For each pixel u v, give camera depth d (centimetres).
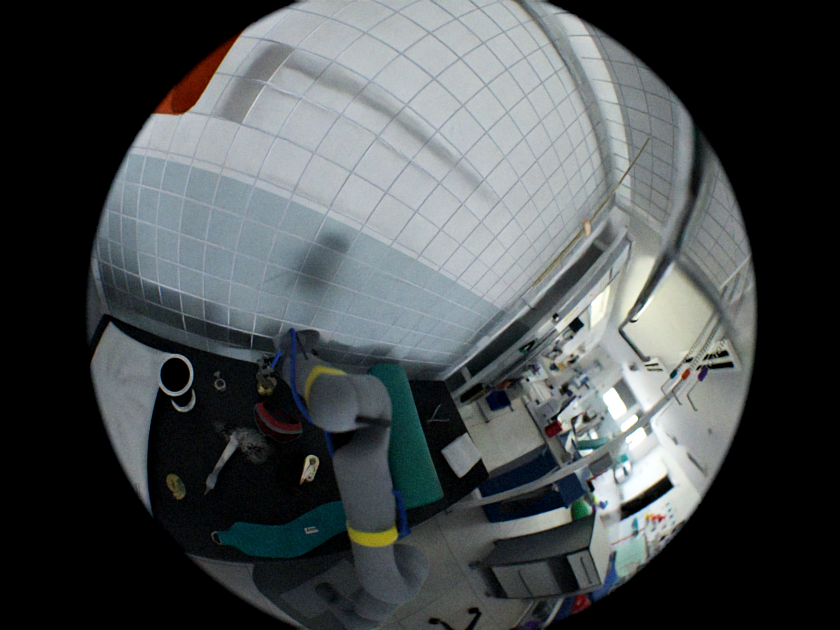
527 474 101.7
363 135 35.3
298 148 31.5
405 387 83.2
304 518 29.9
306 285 60.0
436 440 83.0
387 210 53.1
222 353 61.3
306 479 39.1
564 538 48.1
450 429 93.5
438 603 31.8
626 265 106.1
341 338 84.2
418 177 48.6
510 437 214.0
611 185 61.9
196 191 23.1
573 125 41.0
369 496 16.6
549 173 57.4
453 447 79.1
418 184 50.2
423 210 56.8
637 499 199.2
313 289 62.2
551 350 188.3
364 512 15.5
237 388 44.0
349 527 14.9
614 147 48.8
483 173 52.7
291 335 29.6
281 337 29.1
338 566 30.1
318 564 27.4
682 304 79.2
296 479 36.8
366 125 33.6
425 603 31.0
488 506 110.7
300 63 14.3
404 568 13.1
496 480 115.9
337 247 55.5
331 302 69.0
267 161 29.9
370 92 27.1
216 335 54.5
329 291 65.4
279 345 28.4
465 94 32.0
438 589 42.7
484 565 57.4
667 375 161.1
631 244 82.7
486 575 52.1
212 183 25.0
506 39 15.5
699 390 66.8
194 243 31.3
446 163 47.5
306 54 12.8
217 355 44.4
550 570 31.0
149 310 28.8
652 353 199.0
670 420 182.4
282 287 56.5
